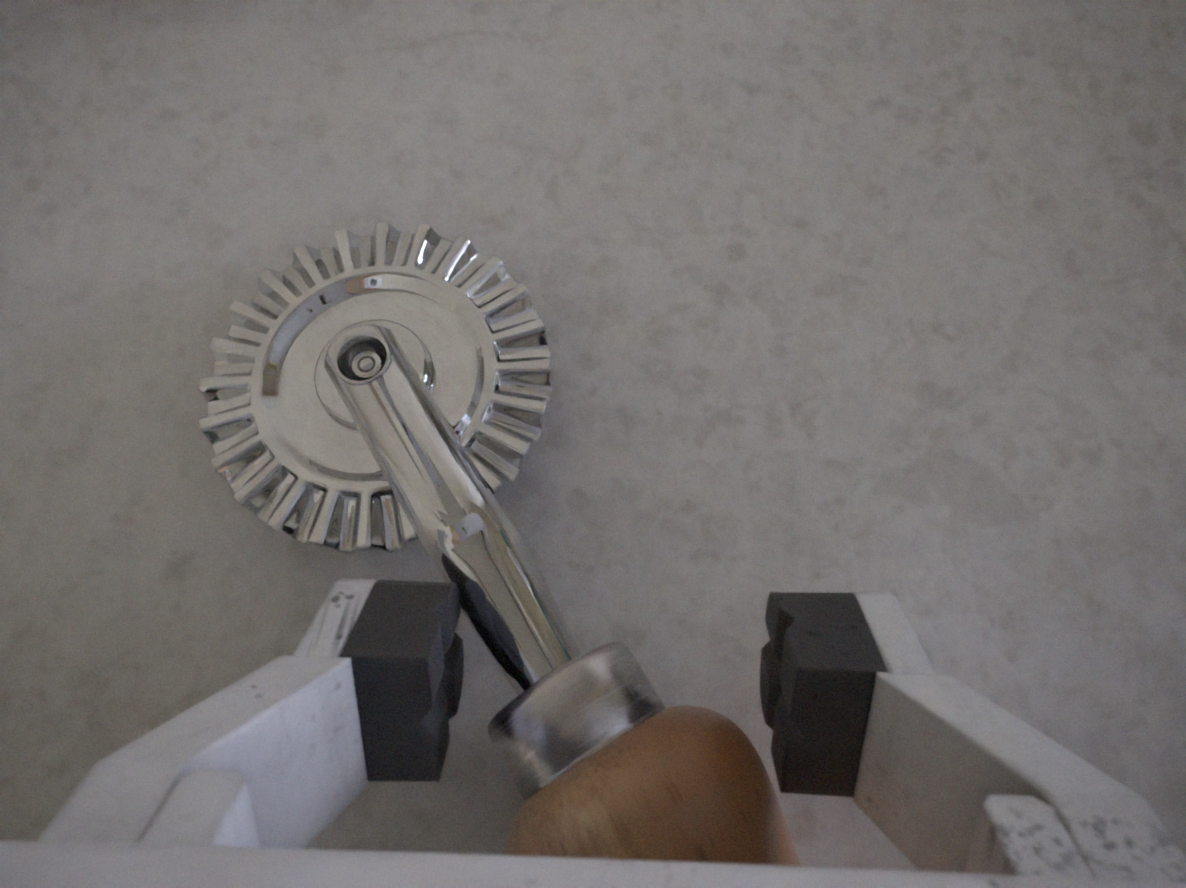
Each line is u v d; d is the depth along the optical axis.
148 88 0.140
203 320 0.131
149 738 0.077
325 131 0.139
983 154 0.140
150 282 0.132
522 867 0.056
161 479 0.125
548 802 0.090
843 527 0.125
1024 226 0.137
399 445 0.110
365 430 0.113
